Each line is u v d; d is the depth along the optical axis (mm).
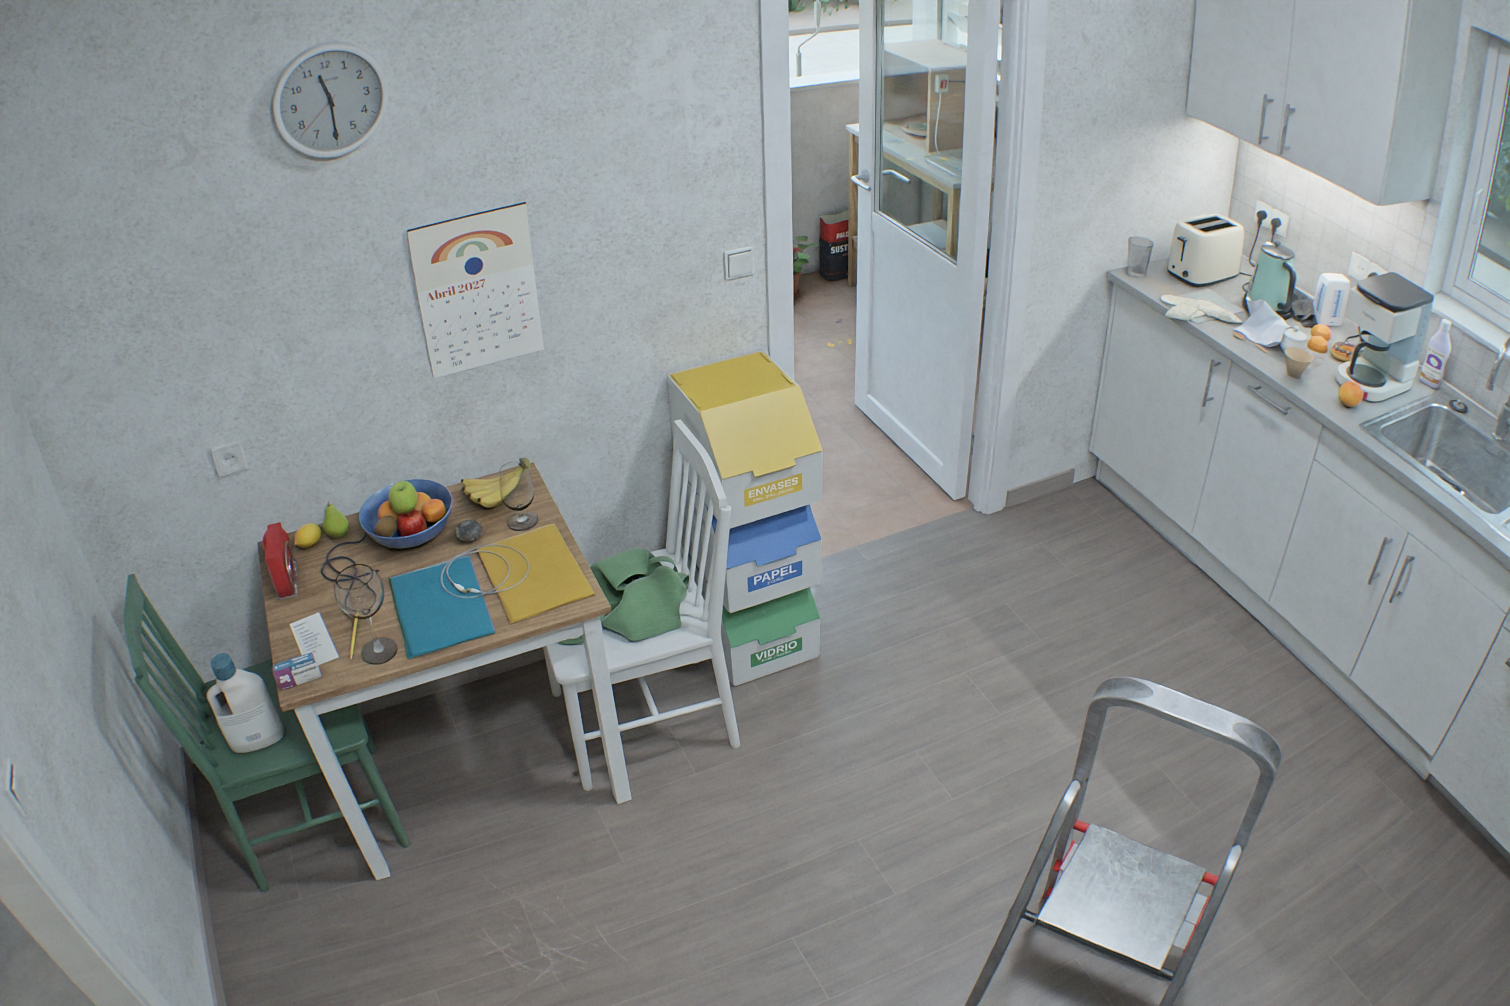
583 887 2731
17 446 2141
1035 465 3949
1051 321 3590
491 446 2942
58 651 2096
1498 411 2786
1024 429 3818
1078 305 3605
